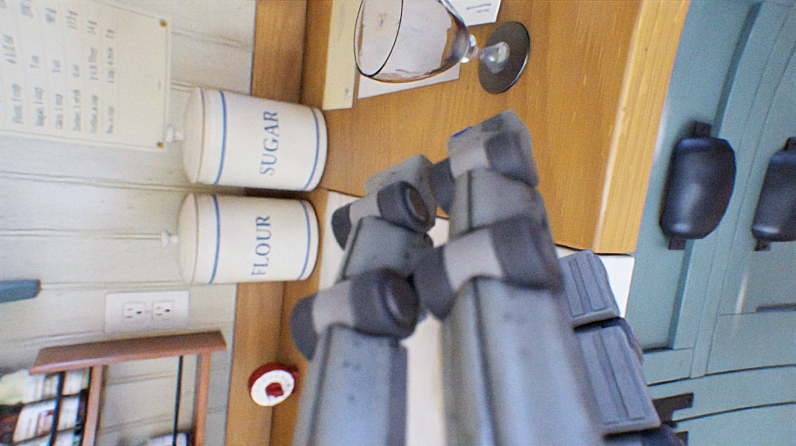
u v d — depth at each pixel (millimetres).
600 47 290
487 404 57
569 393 57
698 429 450
